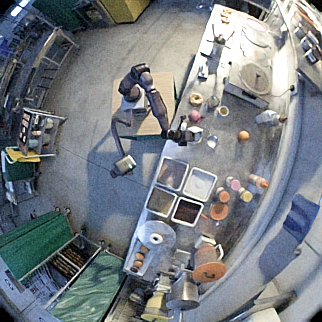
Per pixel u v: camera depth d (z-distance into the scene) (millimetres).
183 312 723
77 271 1267
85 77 1877
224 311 386
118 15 1378
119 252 2091
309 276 120
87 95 1896
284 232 399
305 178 383
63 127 2033
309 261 169
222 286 593
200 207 853
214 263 560
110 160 1921
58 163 2125
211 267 564
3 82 1258
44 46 1054
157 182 862
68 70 1932
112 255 1910
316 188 295
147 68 458
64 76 1958
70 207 2175
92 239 2168
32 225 1311
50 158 2161
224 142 810
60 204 2228
